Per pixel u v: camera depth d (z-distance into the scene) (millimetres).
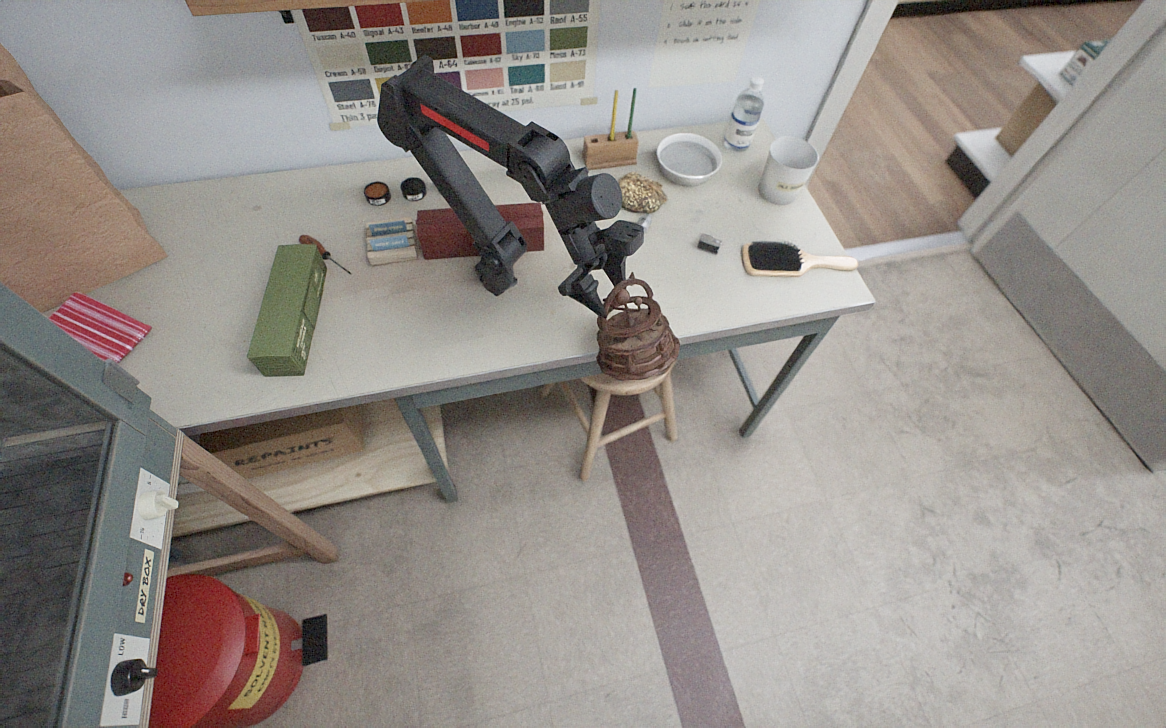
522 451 1752
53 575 776
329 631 1466
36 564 781
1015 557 1678
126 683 664
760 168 1360
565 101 1294
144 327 1013
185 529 1400
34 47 961
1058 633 1576
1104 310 1869
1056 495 1789
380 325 1064
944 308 2154
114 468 706
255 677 1189
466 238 1118
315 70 1103
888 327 2090
